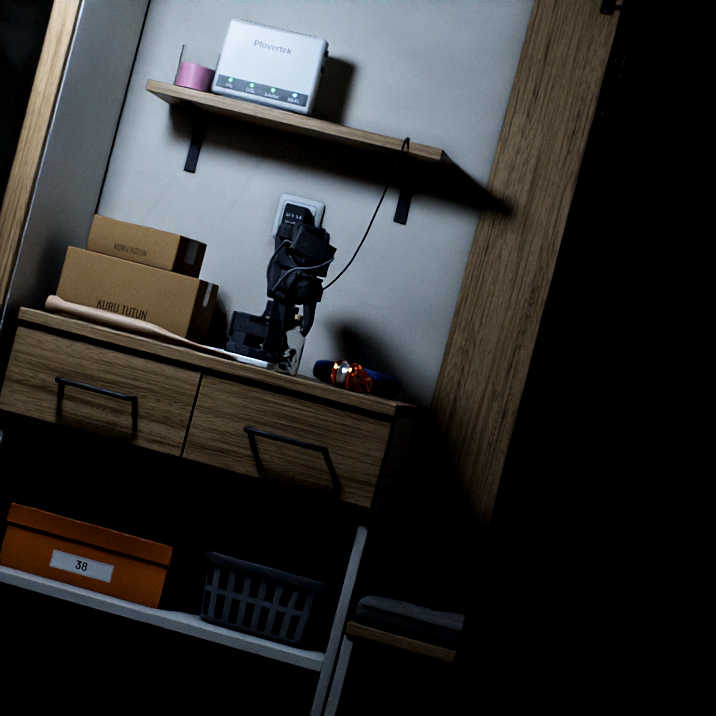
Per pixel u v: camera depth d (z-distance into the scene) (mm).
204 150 3855
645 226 2080
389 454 3466
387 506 3606
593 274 2093
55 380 3478
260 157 3838
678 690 2074
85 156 3731
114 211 3877
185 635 3803
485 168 3774
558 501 2083
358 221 3806
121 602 3534
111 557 3575
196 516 3808
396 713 3445
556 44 3744
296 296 3578
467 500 3738
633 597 2085
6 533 3605
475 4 3788
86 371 3507
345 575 3695
